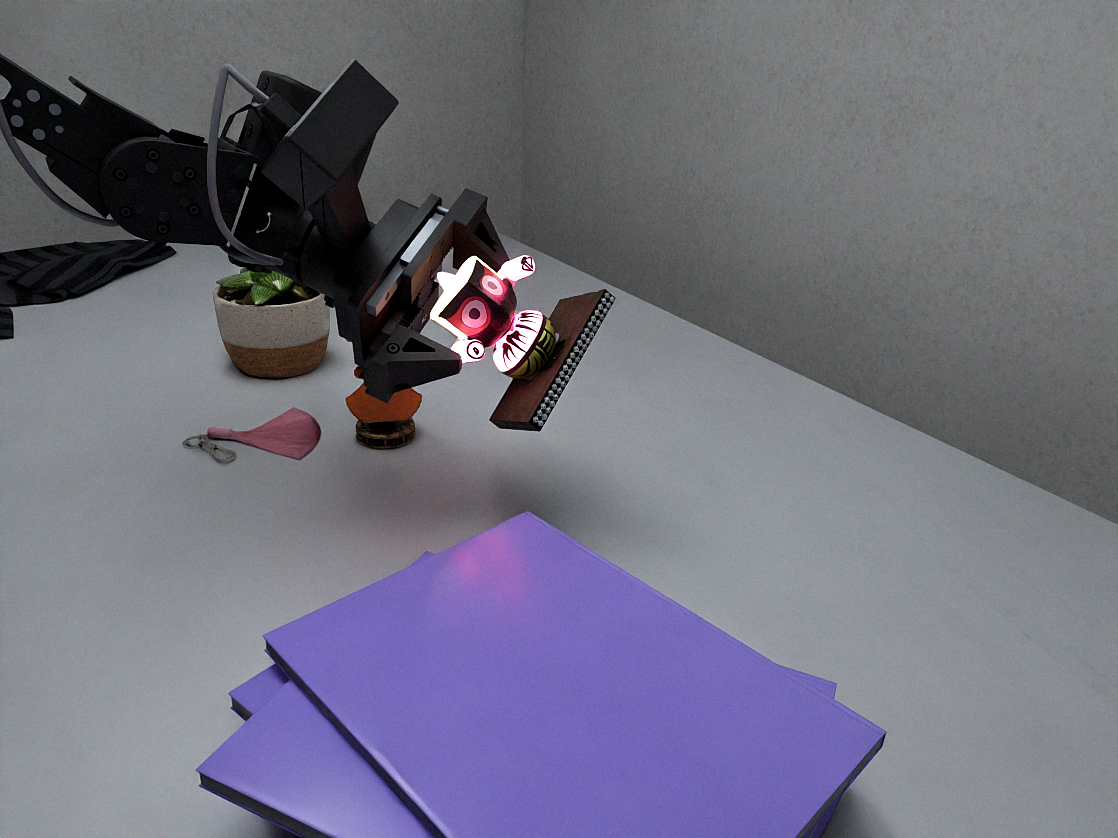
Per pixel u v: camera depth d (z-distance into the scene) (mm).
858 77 970
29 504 582
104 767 385
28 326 899
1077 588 554
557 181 1594
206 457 656
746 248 1183
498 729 336
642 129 1338
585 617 403
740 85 1135
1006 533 613
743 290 1205
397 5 1451
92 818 360
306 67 1414
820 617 512
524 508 611
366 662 367
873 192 982
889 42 927
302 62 1408
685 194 1276
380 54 1469
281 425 712
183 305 989
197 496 603
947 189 899
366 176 1543
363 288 485
